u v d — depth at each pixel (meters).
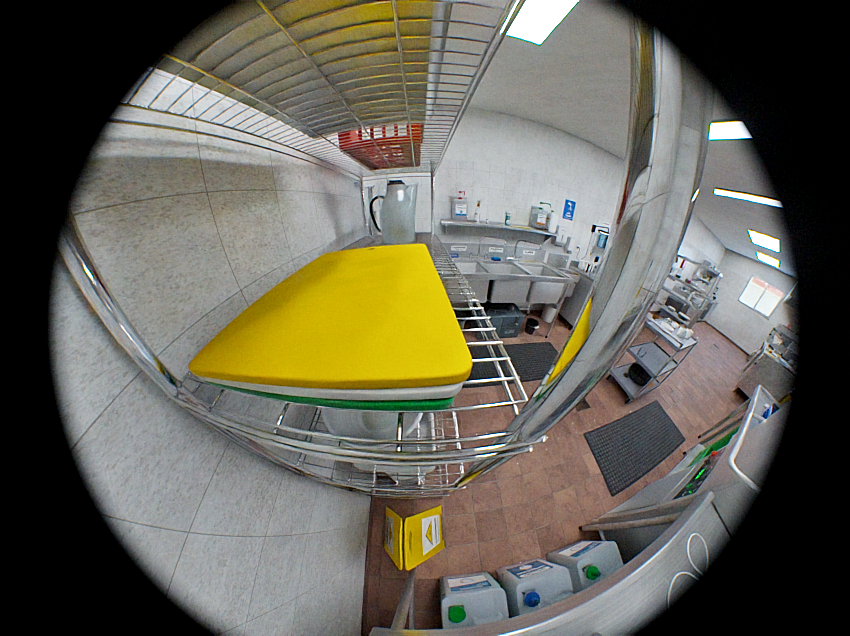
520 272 1.964
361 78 0.122
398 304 0.187
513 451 0.113
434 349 0.130
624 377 1.333
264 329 0.154
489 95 0.893
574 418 1.240
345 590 0.272
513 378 0.148
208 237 0.170
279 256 0.367
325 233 0.592
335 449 0.099
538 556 0.481
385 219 0.645
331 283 0.249
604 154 1.205
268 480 0.245
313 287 0.241
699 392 0.908
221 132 0.118
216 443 0.163
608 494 0.645
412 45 0.075
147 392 0.077
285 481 0.293
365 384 0.111
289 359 0.120
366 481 0.831
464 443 1.214
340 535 0.421
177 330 0.132
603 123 0.733
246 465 0.207
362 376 0.110
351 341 0.139
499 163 1.521
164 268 0.105
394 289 0.219
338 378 0.108
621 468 0.751
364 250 0.437
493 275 1.652
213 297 0.197
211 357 0.114
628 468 0.725
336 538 0.390
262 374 0.105
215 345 0.129
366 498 0.772
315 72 0.090
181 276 0.134
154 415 0.079
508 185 1.668
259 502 0.197
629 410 1.138
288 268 0.408
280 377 0.105
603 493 0.666
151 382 0.085
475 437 0.107
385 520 0.761
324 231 0.583
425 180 1.670
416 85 0.152
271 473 0.261
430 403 0.119
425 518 0.588
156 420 0.079
